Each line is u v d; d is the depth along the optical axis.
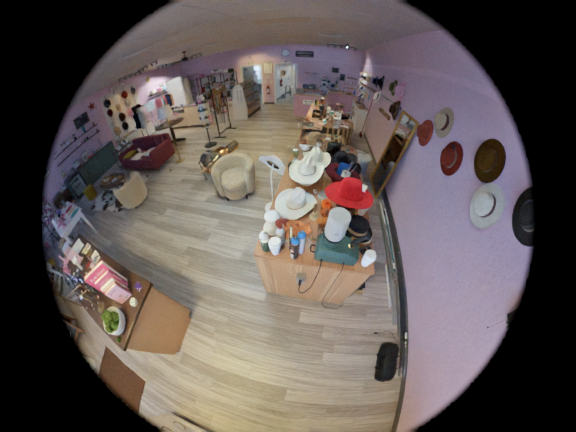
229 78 6.838
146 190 3.003
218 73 6.642
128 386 0.881
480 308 0.649
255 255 1.285
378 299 1.864
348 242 1.199
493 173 0.690
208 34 2.250
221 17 1.419
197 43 2.837
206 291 1.933
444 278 1.182
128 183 2.443
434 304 1.213
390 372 1.145
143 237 2.420
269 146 4.341
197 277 2.047
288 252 1.292
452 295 1.009
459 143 1.076
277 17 1.749
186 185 3.315
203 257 2.247
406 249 2.041
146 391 0.937
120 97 3.904
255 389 1.224
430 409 0.540
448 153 1.173
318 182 1.844
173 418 0.726
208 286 1.978
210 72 6.596
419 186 1.888
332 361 1.429
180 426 0.645
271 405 1.107
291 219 1.497
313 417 1.004
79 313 1.270
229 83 7.052
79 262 1.046
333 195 1.410
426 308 1.315
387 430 0.735
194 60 6.014
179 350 1.404
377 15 1.100
